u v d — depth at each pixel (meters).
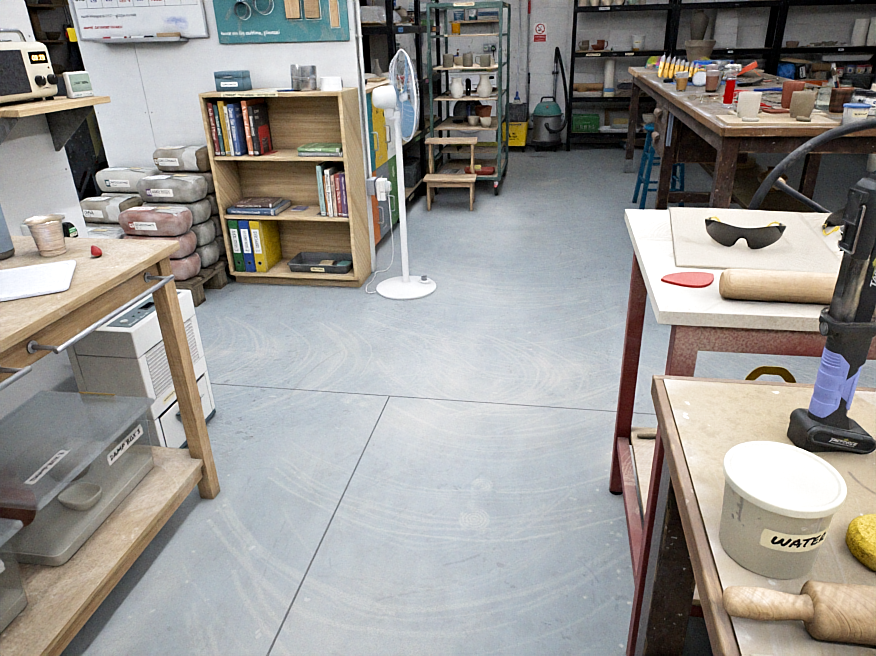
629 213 1.538
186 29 3.261
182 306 2.091
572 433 2.180
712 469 0.774
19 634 1.321
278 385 2.527
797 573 0.615
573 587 1.582
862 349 0.740
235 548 1.730
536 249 3.993
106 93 3.491
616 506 1.844
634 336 1.666
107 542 1.556
